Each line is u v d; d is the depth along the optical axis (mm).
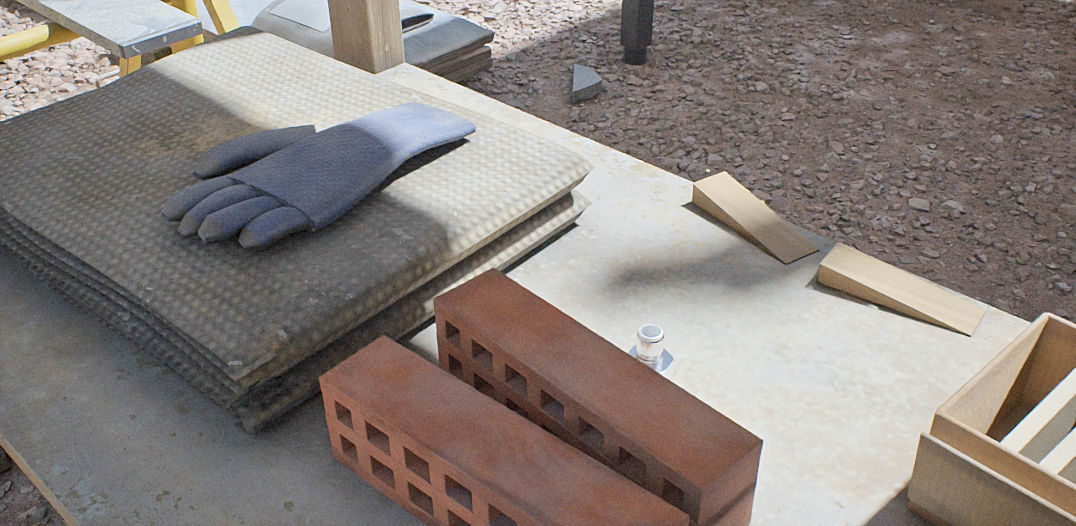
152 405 650
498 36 1768
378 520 569
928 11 1817
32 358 692
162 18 1165
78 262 679
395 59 1080
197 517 573
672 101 1542
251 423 607
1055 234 1223
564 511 488
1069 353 589
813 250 777
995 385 572
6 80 1663
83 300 687
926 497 528
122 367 682
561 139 937
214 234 658
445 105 846
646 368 573
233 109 851
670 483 529
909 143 1415
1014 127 1445
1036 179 1322
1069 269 1156
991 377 560
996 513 495
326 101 859
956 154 1388
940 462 507
